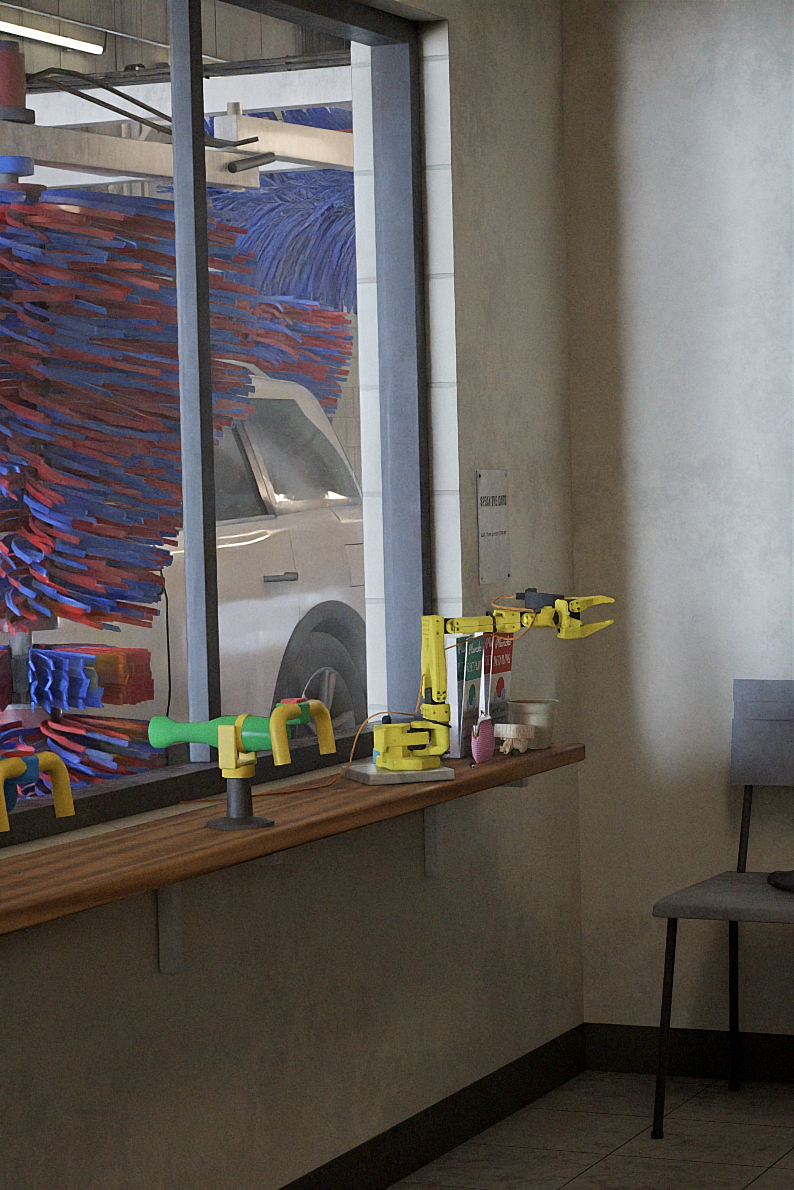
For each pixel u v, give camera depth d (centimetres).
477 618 469.3
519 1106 555.6
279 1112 460.1
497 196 548.2
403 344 528.6
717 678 574.5
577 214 581.4
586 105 579.4
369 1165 490.9
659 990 583.2
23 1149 388.1
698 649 575.8
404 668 532.1
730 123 567.2
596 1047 589.0
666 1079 579.4
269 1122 456.7
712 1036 578.5
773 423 566.9
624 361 579.0
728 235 568.6
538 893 566.8
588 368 582.3
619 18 575.5
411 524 529.9
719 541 572.8
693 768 577.6
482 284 541.0
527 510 562.1
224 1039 442.5
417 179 528.2
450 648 496.0
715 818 576.3
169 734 414.2
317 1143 473.0
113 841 397.6
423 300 530.6
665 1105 556.1
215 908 440.0
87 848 390.8
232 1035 445.0
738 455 570.2
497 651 512.3
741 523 570.7
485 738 490.2
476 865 537.1
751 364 568.1
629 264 577.4
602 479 582.3
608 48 576.8
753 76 564.7
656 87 573.1
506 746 503.5
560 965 578.0
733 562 571.8
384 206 528.7
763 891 533.8
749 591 570.8
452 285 528.8
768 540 568.6
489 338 544.2
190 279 457.0
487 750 491.3
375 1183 493.1
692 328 572.7
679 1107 554.1
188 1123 431.6
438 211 529.2
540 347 569.0
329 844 477.8
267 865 456.5
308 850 470.3
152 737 414.6
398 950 503.8
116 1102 411.5
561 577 579.4
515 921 555.4
